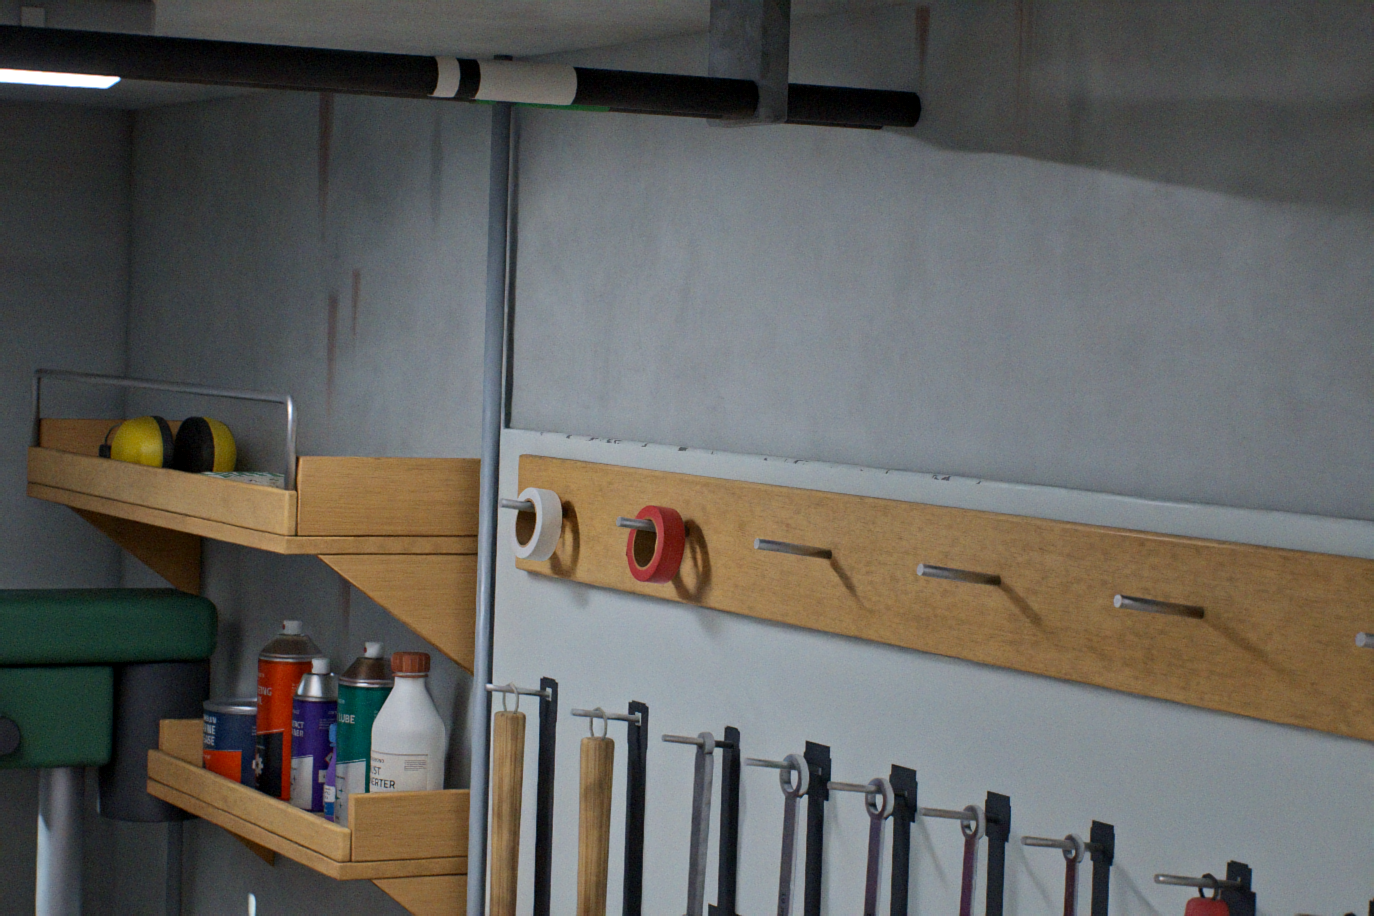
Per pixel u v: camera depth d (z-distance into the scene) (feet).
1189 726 6.400
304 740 10.158
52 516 12.485
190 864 11.926
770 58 7.241
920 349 7.437
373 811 9.378
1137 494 6.676
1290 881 6.113
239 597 11.490
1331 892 6.005
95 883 12.705
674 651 8.367
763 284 8.103
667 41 8.587
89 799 12.666
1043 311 6.991
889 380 7.557
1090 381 6.831
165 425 10.986
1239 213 6.383
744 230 8.195
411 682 9.538
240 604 11.480
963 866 6.993
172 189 12.202
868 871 7.341
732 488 8.001
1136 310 6.687
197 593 11.801
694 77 7.195
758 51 7.251
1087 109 6.853
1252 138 6.349
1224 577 6.230
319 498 9.251
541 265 9.272
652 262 8.649
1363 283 6.046
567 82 7.023
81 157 12.489
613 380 8.849
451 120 9.860
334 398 10.696
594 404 8.953
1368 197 6.036
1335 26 6.127
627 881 8.588
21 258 12.332
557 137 9.187
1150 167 6.649
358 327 10.515
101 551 12.644
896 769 7.379
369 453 10.417
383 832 9.396
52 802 11.133
